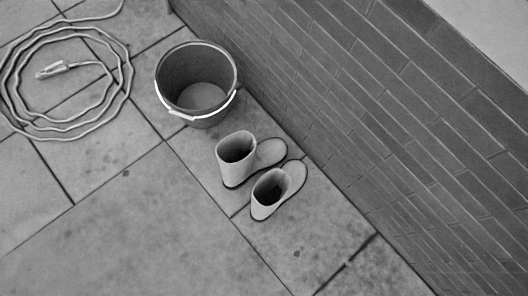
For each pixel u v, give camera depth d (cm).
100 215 127.3
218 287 122.1
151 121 141.4
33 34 150.3
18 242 121.8
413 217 105.4
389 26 65.7
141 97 144.6
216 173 136.0
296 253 127.8
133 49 152.2
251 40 116.5
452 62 59.9
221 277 123.3
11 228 123.2
